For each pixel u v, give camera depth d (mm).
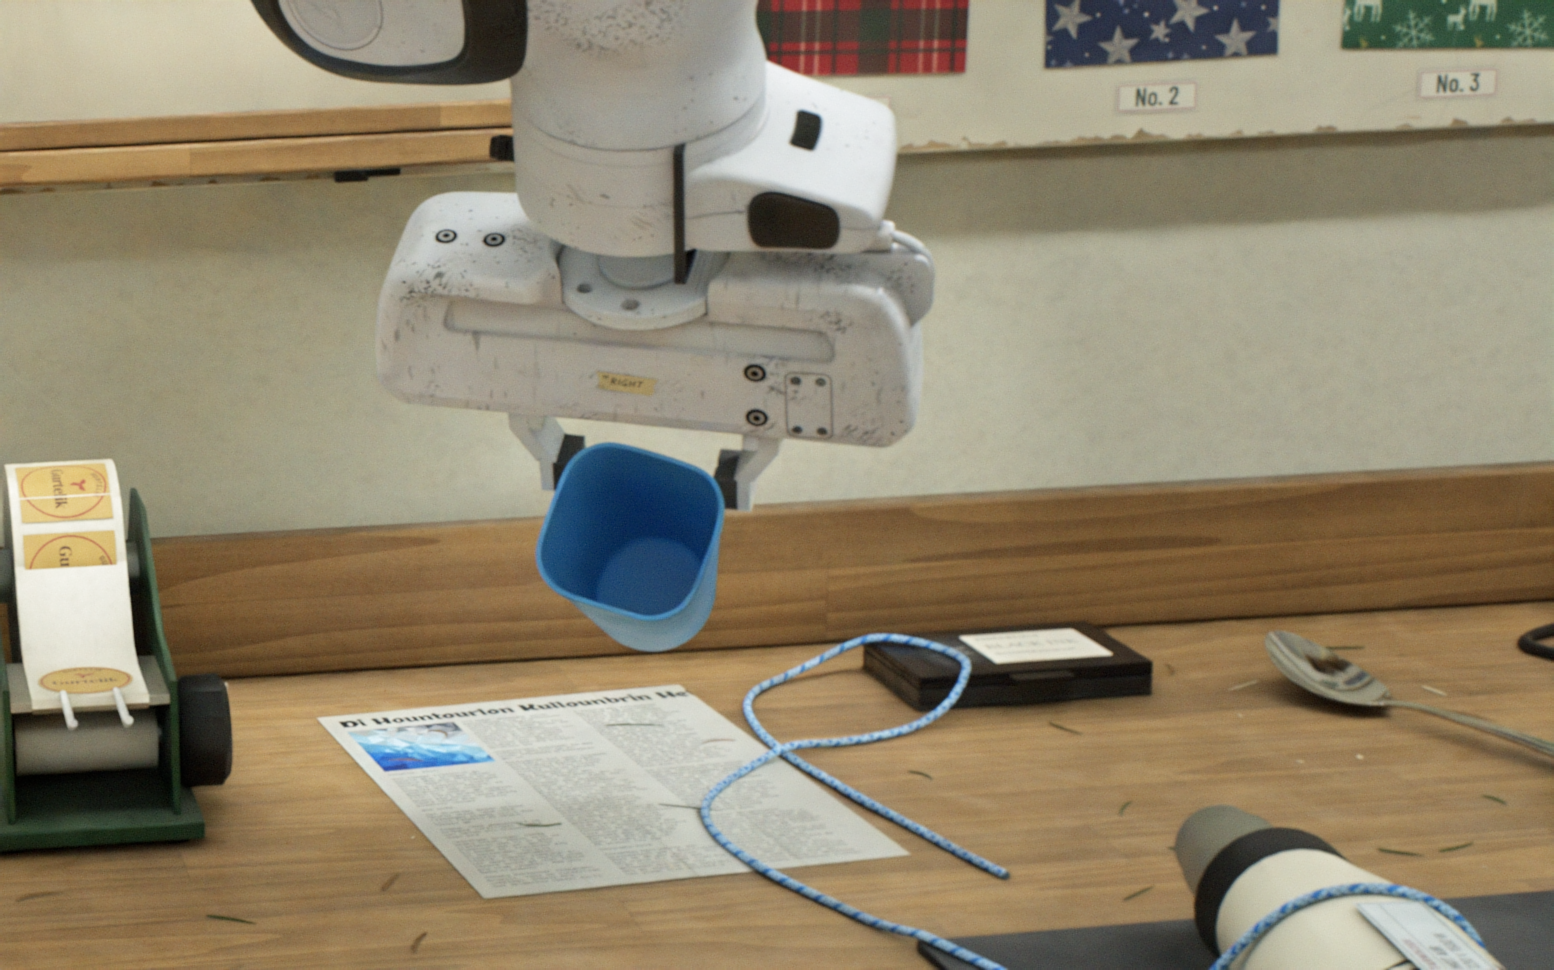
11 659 1533
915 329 1136
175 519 1542
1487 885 1200
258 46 1466
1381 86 1504
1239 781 1330
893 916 1196
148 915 1232
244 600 1533
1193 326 1550
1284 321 1552
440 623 1542
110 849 1309
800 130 1087
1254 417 1564
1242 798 1309
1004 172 1525
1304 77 1501
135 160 1372
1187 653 1516
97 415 1527
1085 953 1141
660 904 1219
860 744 1402
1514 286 1555
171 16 1461
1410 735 1380
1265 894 1033
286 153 1375
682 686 1499
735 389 1155
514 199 1178
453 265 1154
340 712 1482
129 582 1408
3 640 1531
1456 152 1536
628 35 1035
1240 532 1556
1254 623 1562
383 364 1199
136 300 1514
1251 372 1558
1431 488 1557
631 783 1361
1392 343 1559
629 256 1097
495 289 1146
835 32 1481
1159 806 1304
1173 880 1220
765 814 1314
